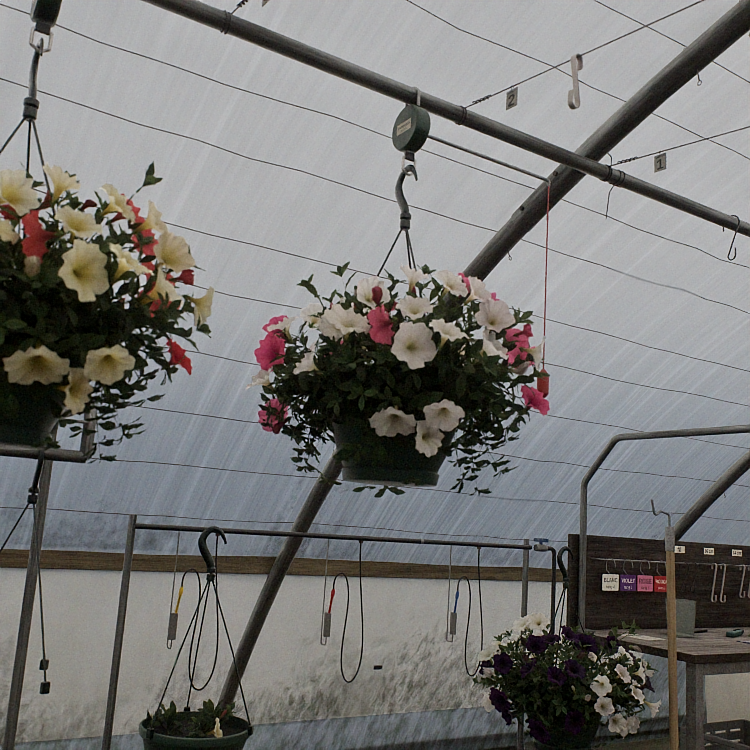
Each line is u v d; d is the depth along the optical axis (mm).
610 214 2250
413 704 3866
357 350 1412
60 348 1041
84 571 2754
